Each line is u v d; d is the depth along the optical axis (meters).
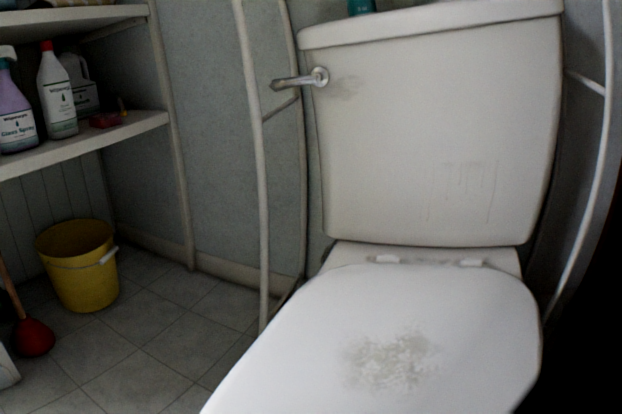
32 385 0.561
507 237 0.176
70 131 0.851
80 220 1.093
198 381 0.520
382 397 0.111
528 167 0.162
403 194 0.343
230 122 0.844
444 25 0.267
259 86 0.759
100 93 1.299
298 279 0.659
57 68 0.853
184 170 0.997
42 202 1.181
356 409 0.115
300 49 0.465
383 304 0.223
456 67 0.265
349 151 0.415
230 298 0.806
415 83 0.319
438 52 0.285
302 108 0.659
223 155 0.878
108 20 1.031
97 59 1.276
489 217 0.213
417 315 0.176
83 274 0.852
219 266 0.921
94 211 1.319
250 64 0.519
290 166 0.715
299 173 0.696
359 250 0.389
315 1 0.609
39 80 0.839
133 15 0.924
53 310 0.896
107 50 1.216
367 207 0.394
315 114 0.468
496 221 0.200
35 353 0.675
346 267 0.322
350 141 0.413
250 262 0.836
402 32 0.320
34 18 0.734
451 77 0.272
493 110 0.219
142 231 1.230
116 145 1.274
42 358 0.668
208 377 0.526
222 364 0.556
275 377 0.199
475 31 0.233
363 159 0.397
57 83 0.839
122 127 0.864
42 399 0.512
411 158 0.332
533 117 0.160
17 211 1.115
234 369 0.233
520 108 0.180
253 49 0.756
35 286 1.049
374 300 0.237
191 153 0.973
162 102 1.037
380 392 0.118
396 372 0.128
